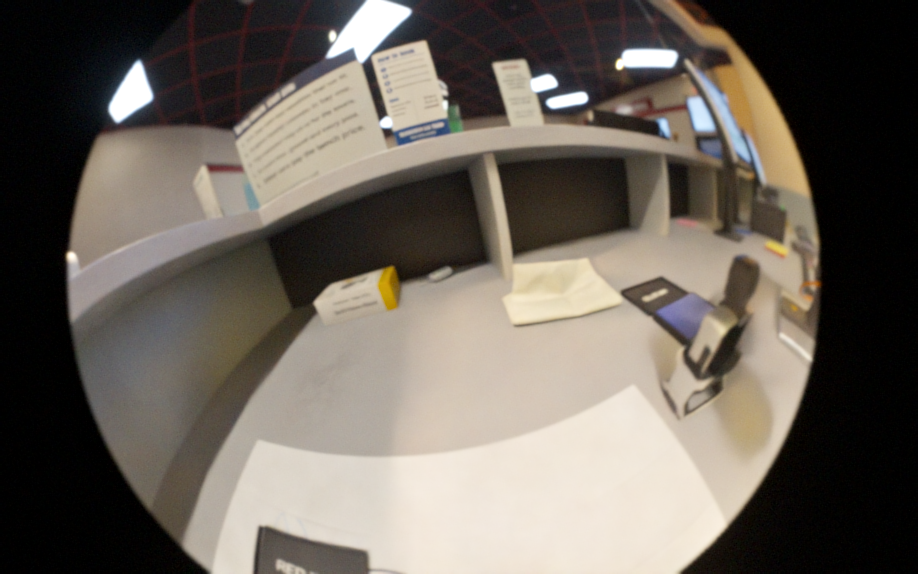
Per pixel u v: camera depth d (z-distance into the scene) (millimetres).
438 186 495
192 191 1335
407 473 122
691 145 1910
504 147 294
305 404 206
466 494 99
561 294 302
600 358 177
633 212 496
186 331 195
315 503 88
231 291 343
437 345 277
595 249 434
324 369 270
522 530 63
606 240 470
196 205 1445
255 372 279
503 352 234
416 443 150
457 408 179
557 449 112
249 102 1511
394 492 106
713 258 214
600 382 152
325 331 383
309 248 522
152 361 95
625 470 70
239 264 382
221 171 1828
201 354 218
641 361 147
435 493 103
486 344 255
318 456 136
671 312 165
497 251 417
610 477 72
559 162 481
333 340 344
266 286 475
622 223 530
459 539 65
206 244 175
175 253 118
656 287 231
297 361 299
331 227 510
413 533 72
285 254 522
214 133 1470
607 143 285
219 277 311
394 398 205
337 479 115
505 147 294
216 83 718
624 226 533
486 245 509
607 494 62
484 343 258
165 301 155
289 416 186
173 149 802
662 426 80
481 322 302
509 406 166
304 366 283
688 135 1851
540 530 58
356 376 248
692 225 381
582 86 3231
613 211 519
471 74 2983
